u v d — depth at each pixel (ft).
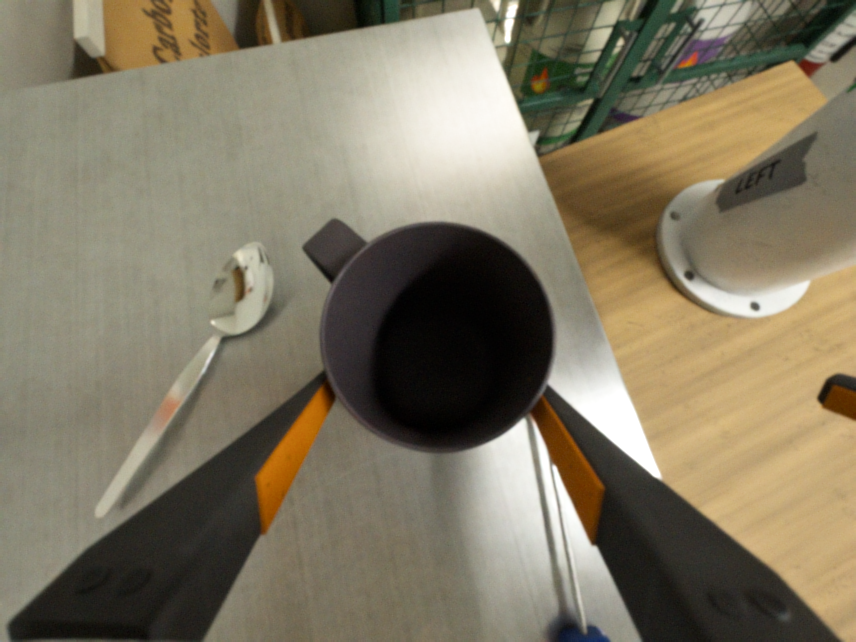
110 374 0.757
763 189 0.769
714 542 0.221
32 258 0.823
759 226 0.793
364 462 0.718
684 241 1.002
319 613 0.651
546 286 0.819
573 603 0.659
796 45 2.953
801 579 0.829
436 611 0.654
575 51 2.929
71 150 0.899
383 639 0.642
